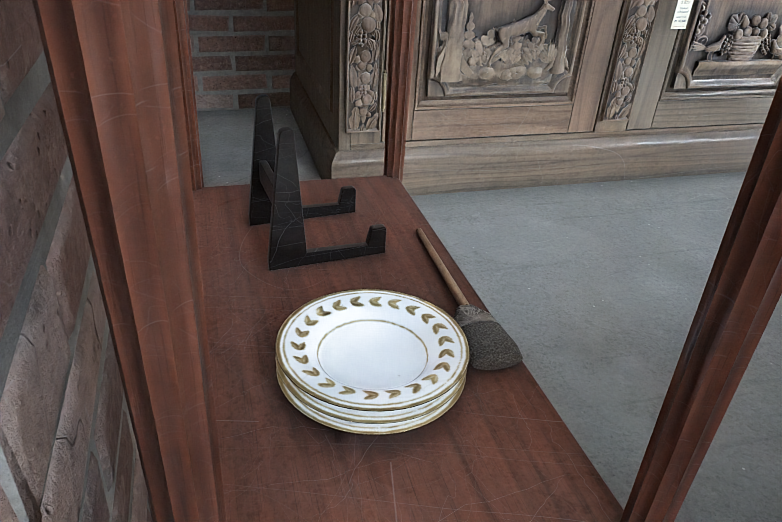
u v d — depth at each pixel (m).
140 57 0.155
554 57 1.112
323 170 1.183
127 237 0.176
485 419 0.445
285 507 0.375
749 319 0.271
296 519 0.369
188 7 1.380
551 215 1.138
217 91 1.491
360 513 0.375
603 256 1.023
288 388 0.418
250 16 1.424
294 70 1.514
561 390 0.750
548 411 0.455
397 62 0.710
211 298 0.549
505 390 0.471
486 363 0.480
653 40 1.158
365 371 0.441
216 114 1.489
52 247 0.226
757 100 1.294
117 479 0.304
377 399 0.400
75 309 0.242
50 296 0.207
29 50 0.216
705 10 1.146
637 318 0.882
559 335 0.840
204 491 0.241
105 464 0.276
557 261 1.002
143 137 0.163
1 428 0.155
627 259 1.019
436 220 1.098
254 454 0.408
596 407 0.729
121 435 0.328
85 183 0.169
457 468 0.407
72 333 0.246
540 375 0.770
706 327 0.284
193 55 1.436
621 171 1.277
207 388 0.225
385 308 0.490
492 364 0.481
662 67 1.193
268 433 0.423
